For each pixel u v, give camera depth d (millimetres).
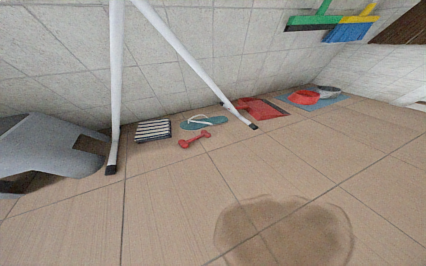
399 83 576
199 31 360
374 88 649
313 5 421
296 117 561
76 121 460
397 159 365
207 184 327
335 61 734
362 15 488
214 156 400
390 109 585
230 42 422
